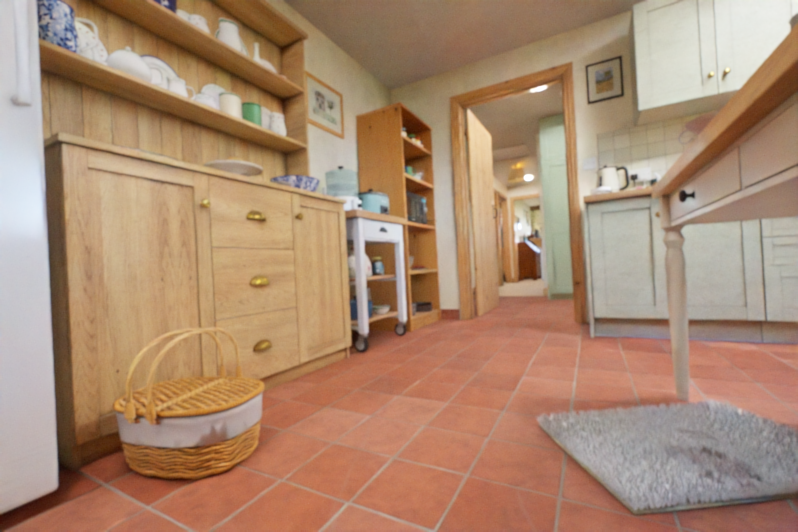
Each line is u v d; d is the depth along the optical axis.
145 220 1.157
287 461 0.973
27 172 0.802
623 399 1.276
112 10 1.464
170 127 1.659
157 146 1.604
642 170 2.579
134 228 1.128
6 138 0.776
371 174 2.953
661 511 0.703
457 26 2.709
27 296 0.793
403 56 3.059
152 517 0.771
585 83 2.781
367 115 2.960
